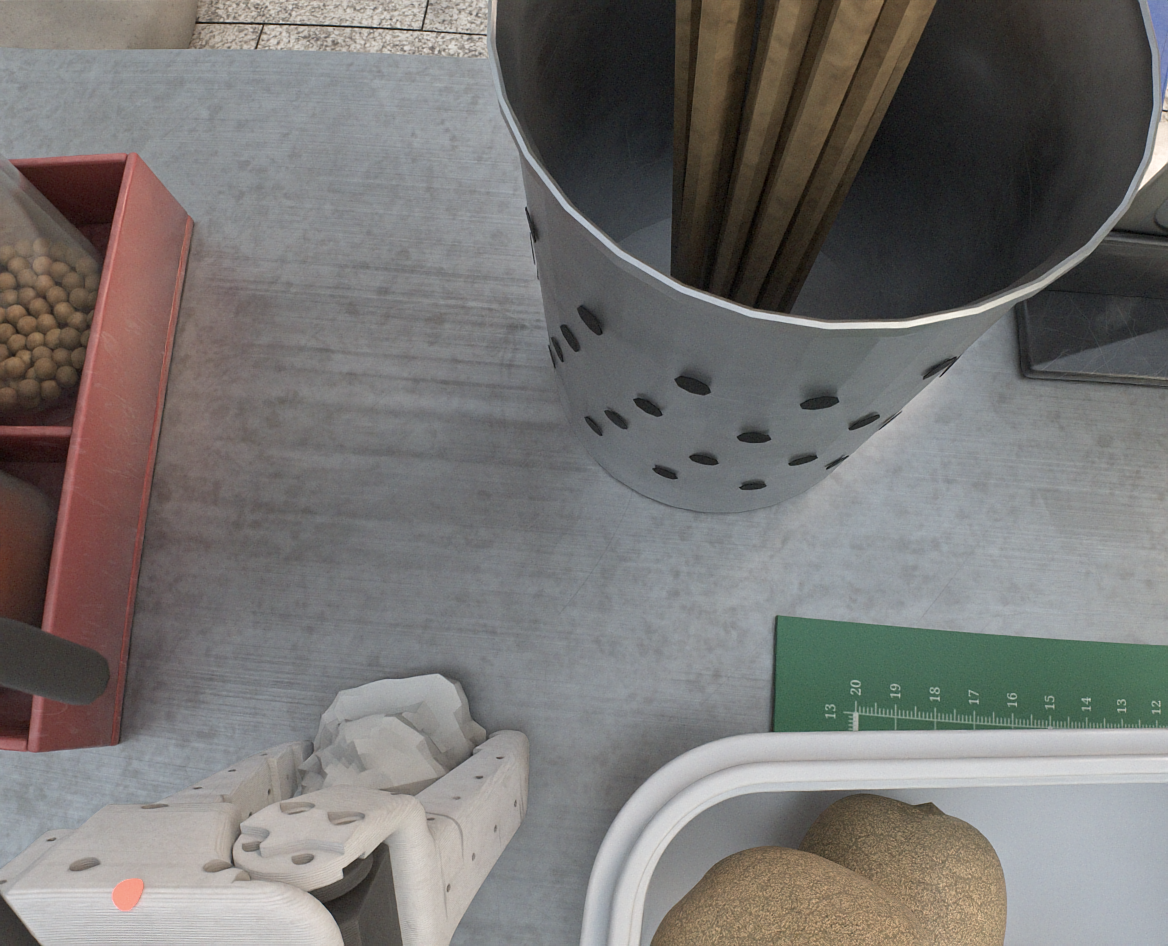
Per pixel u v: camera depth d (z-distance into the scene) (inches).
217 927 4.21
